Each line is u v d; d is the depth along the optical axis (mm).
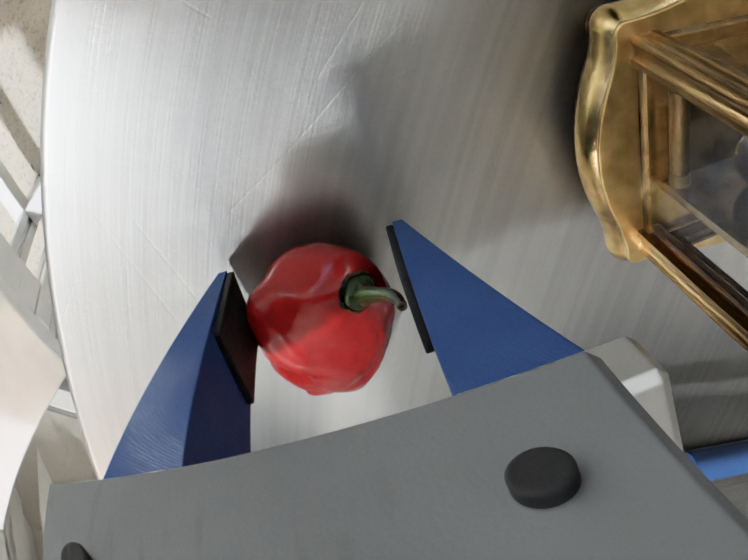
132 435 64
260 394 147
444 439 53
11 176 498
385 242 159
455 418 56
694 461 207
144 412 71
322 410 162
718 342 258
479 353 93
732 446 224
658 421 81
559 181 186
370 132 146
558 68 172
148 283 117
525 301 194
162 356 123
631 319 224
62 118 90
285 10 123
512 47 162
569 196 189
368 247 156
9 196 481
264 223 136
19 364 190
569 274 200
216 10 112
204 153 120
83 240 101
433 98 154
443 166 162
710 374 264
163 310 121
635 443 53
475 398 59
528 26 162
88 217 101
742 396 285
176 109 112
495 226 178
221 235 129
